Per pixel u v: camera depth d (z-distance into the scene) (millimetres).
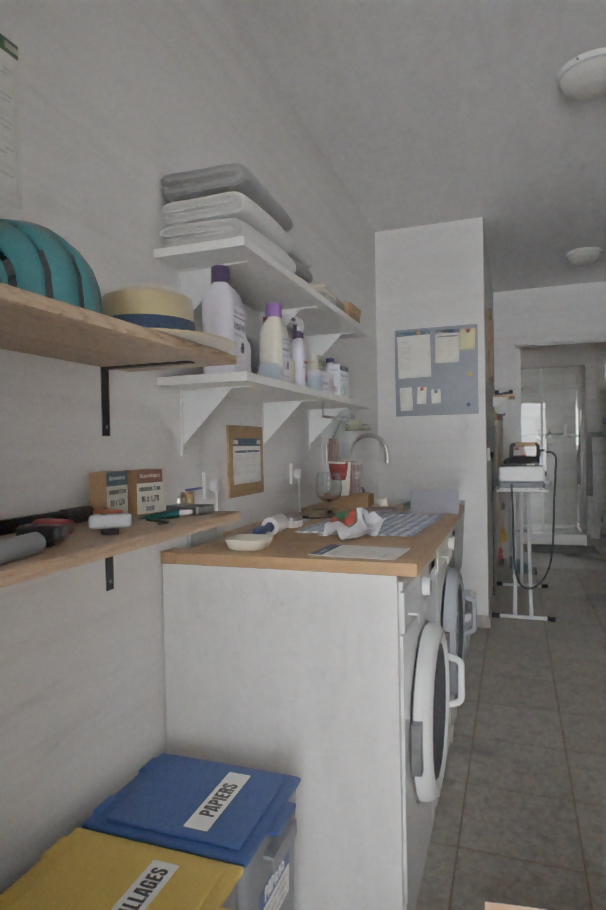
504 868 1608
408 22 1957
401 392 3841
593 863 1621
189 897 920
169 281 1550
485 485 3687
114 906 905
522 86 2322
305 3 1864
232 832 1074
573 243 4181
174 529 1043
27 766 1081
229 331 1454
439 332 3753
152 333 988
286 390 1674
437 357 3760
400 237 3828
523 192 3309
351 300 3299
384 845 1321
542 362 7370
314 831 1376
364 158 2880
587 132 2678
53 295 796
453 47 2085
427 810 1649
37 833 1101
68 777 1179
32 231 810
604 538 6975
